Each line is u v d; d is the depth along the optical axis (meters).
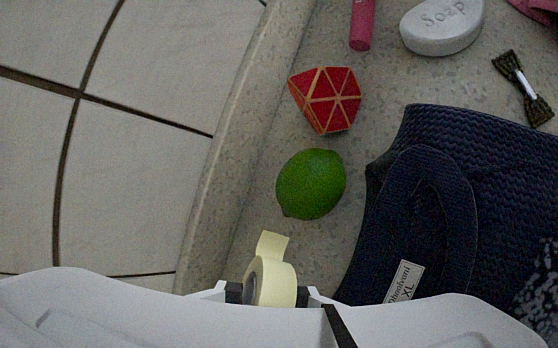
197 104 0.212
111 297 0.067
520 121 0.126
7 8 0.060
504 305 0.086
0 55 0.070
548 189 0.081
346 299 0.153
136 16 0.141
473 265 0.105
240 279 0.260
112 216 0.174
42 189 0.121
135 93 0.164
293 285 0.118
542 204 0.082
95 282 0.074
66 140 0.131
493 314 0.058
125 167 0.175
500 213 0.099
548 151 0.084
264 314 0.079
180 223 0.234
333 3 0.249
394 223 0.143
